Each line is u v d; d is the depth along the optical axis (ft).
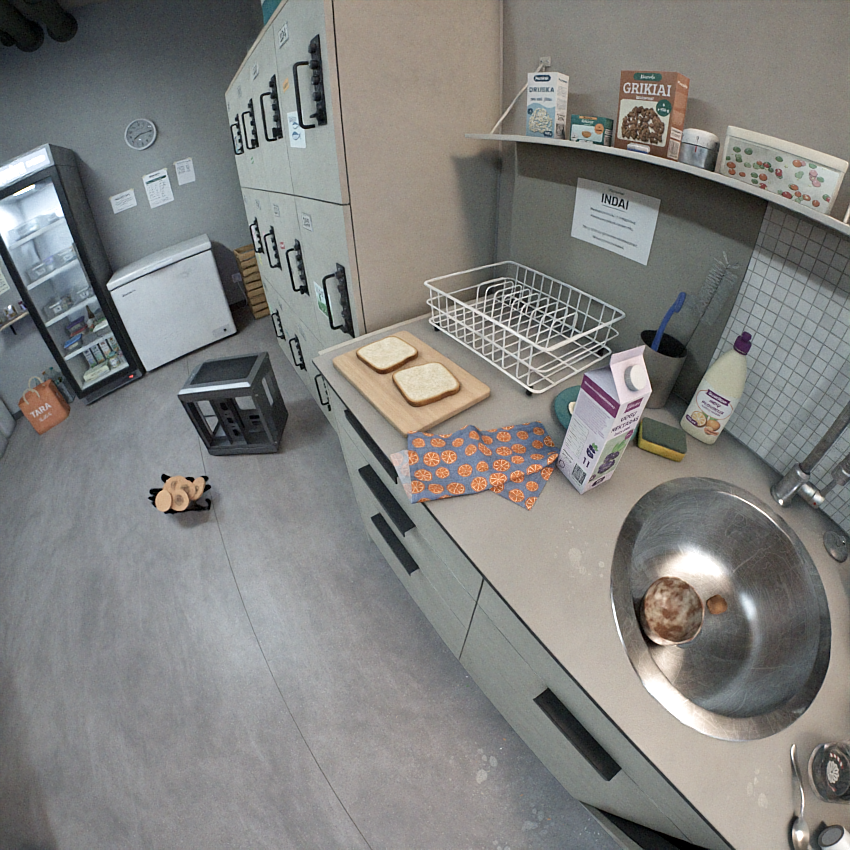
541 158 2.334
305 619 4.040
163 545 4.692
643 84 1.238
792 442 1.593
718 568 1.822
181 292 7.554
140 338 7.492
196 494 4.996
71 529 4.738
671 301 2.055
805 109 0.777
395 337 2.713
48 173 3.919
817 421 1.401
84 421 6.970
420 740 3.013
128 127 5.362
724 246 1.554
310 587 4.357
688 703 0.963
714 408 1.799
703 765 0.771
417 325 3.024
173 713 2.965
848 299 1.026
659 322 2.211
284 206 3.515
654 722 0.948
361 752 2.907
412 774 2.734
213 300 8.202
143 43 4.229
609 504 1.709
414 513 2.291
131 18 3.653
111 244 6.986
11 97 3.145
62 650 3.195
